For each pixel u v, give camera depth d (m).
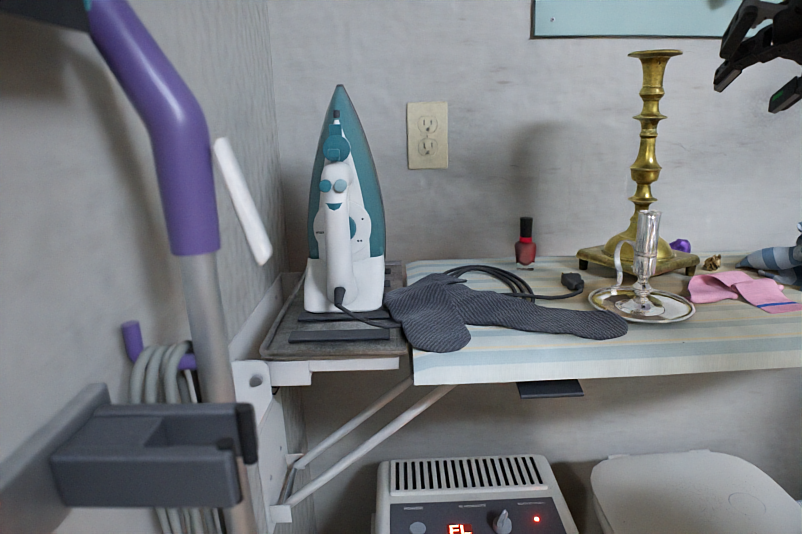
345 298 0.628
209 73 0.549
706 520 0.758
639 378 1.018
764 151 0.892
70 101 0.305
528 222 0.761
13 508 0.227
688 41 0.839
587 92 0.861
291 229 0.922
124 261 0.366
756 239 0.939
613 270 0.768
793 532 0.722
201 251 0.312
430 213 0.917
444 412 1.032
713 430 1.057
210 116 0.550
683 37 0.837
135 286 0.381
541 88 0.859
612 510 0.797
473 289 0.703
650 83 0.668
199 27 0.520
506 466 0.927
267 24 0.813
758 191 0.913
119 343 0.355
